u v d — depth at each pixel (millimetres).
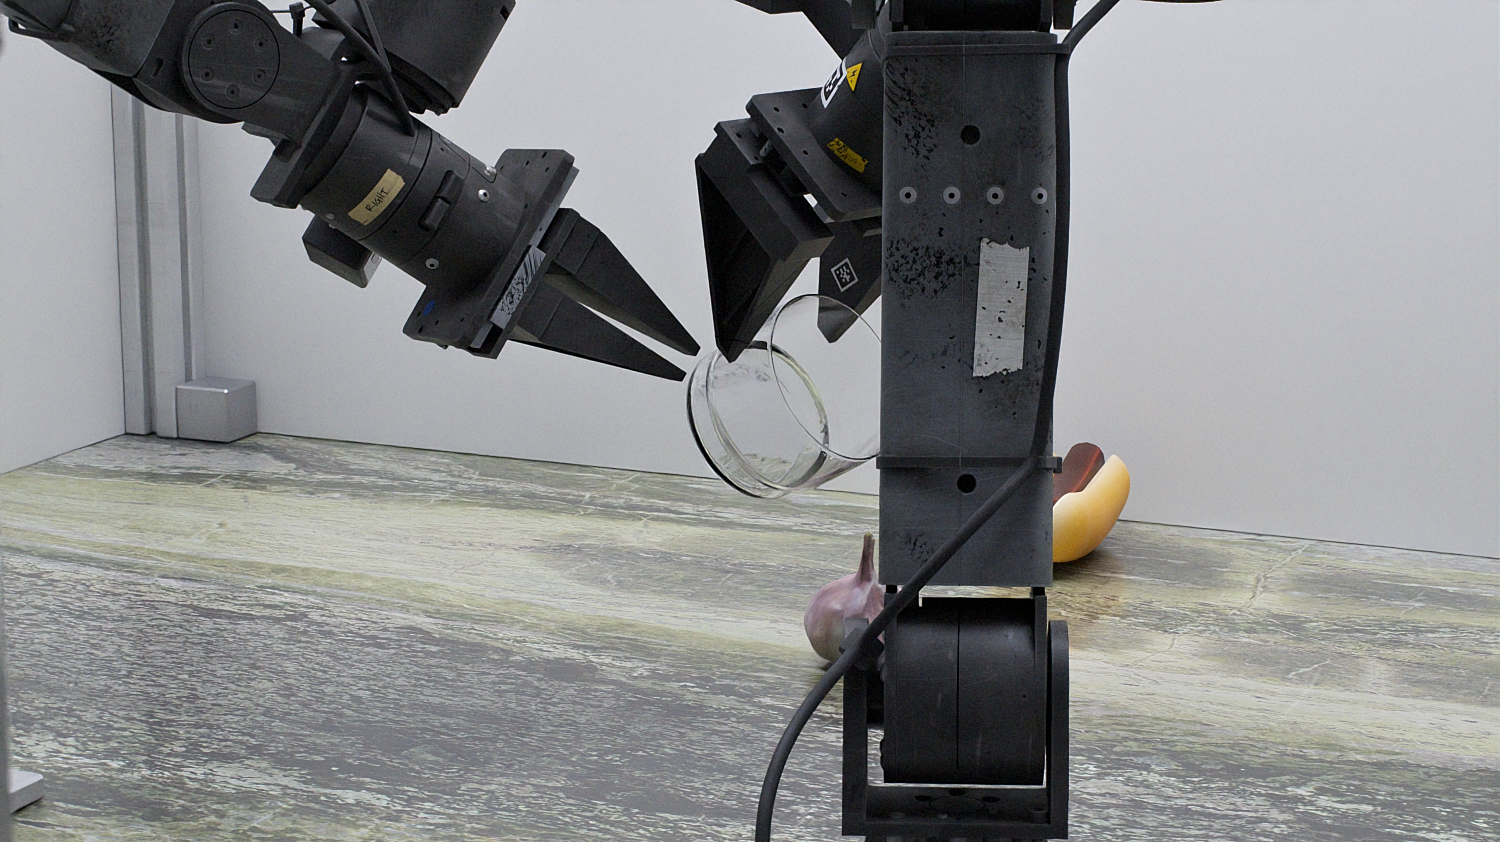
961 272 1115
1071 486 1822
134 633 1660
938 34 1106
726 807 1391
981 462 1100
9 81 1990
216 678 1581
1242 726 1505
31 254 2025
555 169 1471
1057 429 1905
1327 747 1473
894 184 1115
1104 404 1889
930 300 1116
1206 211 1842
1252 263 1836
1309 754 1463
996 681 1092
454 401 2071
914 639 1099
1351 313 1818
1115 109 1852
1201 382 1862
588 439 2036
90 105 2069
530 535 1864
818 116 1454
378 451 2082
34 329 2035
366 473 2020
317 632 1662
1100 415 1892
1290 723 1509
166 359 2109
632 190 1990
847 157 1444
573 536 1861
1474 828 1364
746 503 1942
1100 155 1861
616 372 2019
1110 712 1526
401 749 1470
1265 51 1810
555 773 1436
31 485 1988
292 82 1402
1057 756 1097
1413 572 1782
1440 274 1793
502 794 1408
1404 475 1824
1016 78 1106
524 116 2011
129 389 2125
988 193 1111
